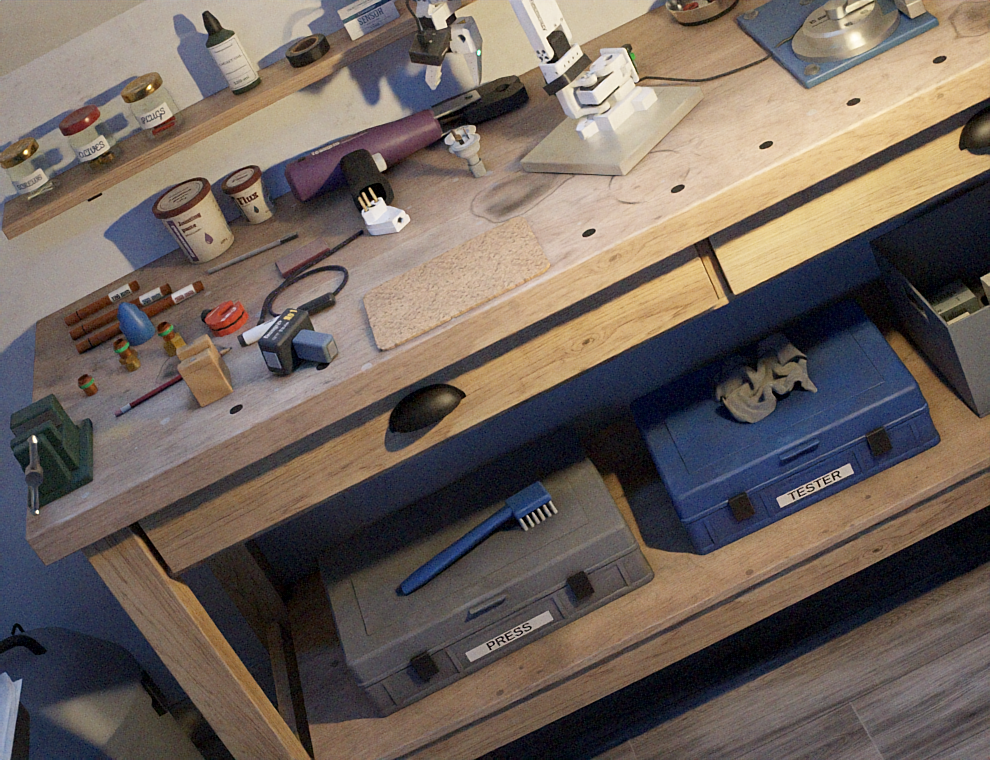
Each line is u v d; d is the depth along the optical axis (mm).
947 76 2194
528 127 2578
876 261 2804
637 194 2282
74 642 2795
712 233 2226
